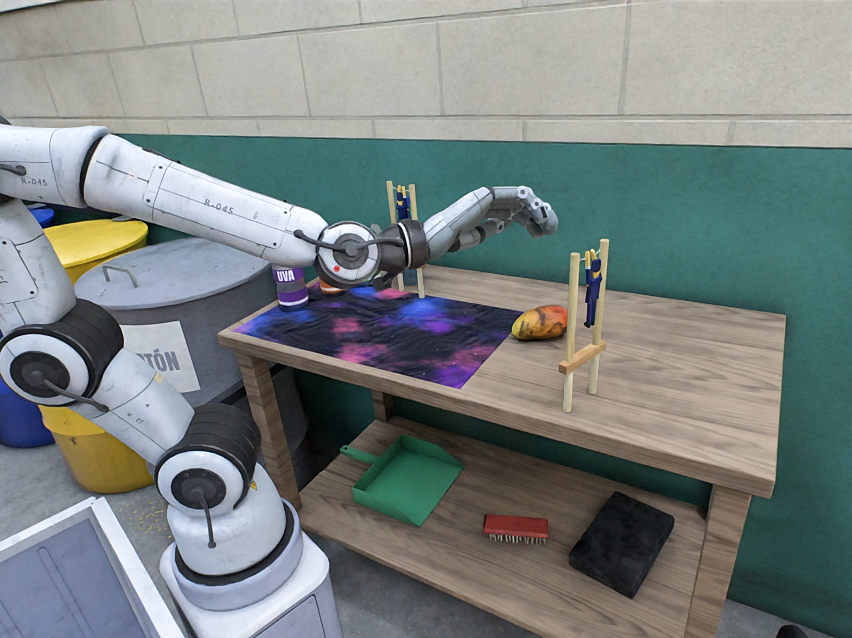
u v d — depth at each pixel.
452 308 1.241
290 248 0.665
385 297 1.320
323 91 1.431
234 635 0.809
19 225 0.646
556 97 1.154
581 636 1.113
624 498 1.377
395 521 1.413
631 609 1.156
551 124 1.182
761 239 1.078
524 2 1.106
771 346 1.008
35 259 0.656
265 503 0.867
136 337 1.385
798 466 1.235
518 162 1.254
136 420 0.745
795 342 1.128
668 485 1.425
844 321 1.068
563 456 1.556
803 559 1.326
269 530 0.854
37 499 2.023
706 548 0.845
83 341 0.691
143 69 1.725
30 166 0.600
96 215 2.213
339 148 1.484
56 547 0.977
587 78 1.109
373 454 1.647
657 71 1.044
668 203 1.134
